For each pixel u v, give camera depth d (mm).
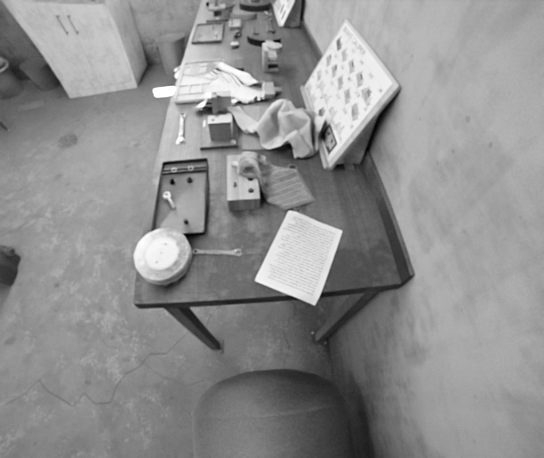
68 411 1182
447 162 462
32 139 2191
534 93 281
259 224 718
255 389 696
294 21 1393
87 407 1200
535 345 300
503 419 346
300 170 815
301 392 690
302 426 625
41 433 1130
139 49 2572
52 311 1432
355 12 735
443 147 467
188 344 1406
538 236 292
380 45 630
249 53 1202
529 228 303
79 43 2099
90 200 1842
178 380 1310
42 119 2346
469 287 426
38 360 1291
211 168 808
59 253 1623
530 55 283
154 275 583
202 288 629
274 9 1552
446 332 490
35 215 1765
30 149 2122
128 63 2340
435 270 530
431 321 544
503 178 338
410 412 609
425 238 561
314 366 1376
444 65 420
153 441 1151
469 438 409
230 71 1015
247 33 1342
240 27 1355
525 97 291
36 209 1792
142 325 1439
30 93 2588
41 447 1104
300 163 830
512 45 301
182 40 2422
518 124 303
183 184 772
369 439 864
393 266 673
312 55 1216
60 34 2020
